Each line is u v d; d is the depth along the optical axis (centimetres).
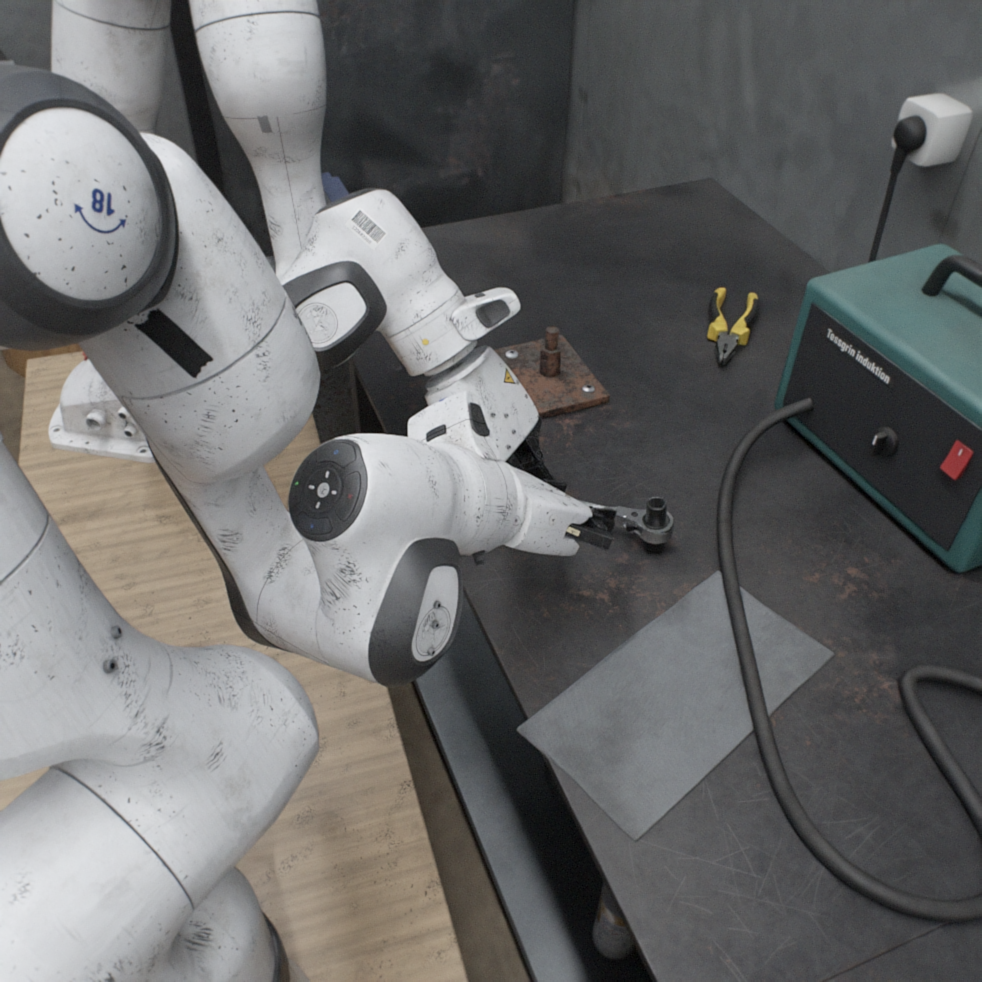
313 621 66.5
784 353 123.2
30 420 128.5
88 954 44.0
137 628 102.9
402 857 84.6
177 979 51.8
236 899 59.0
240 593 70.4
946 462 89.3
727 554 94.7
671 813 75.9
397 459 63.6
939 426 89.7
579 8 189.8
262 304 49.1
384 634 63.8
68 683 40.8
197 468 53.3
